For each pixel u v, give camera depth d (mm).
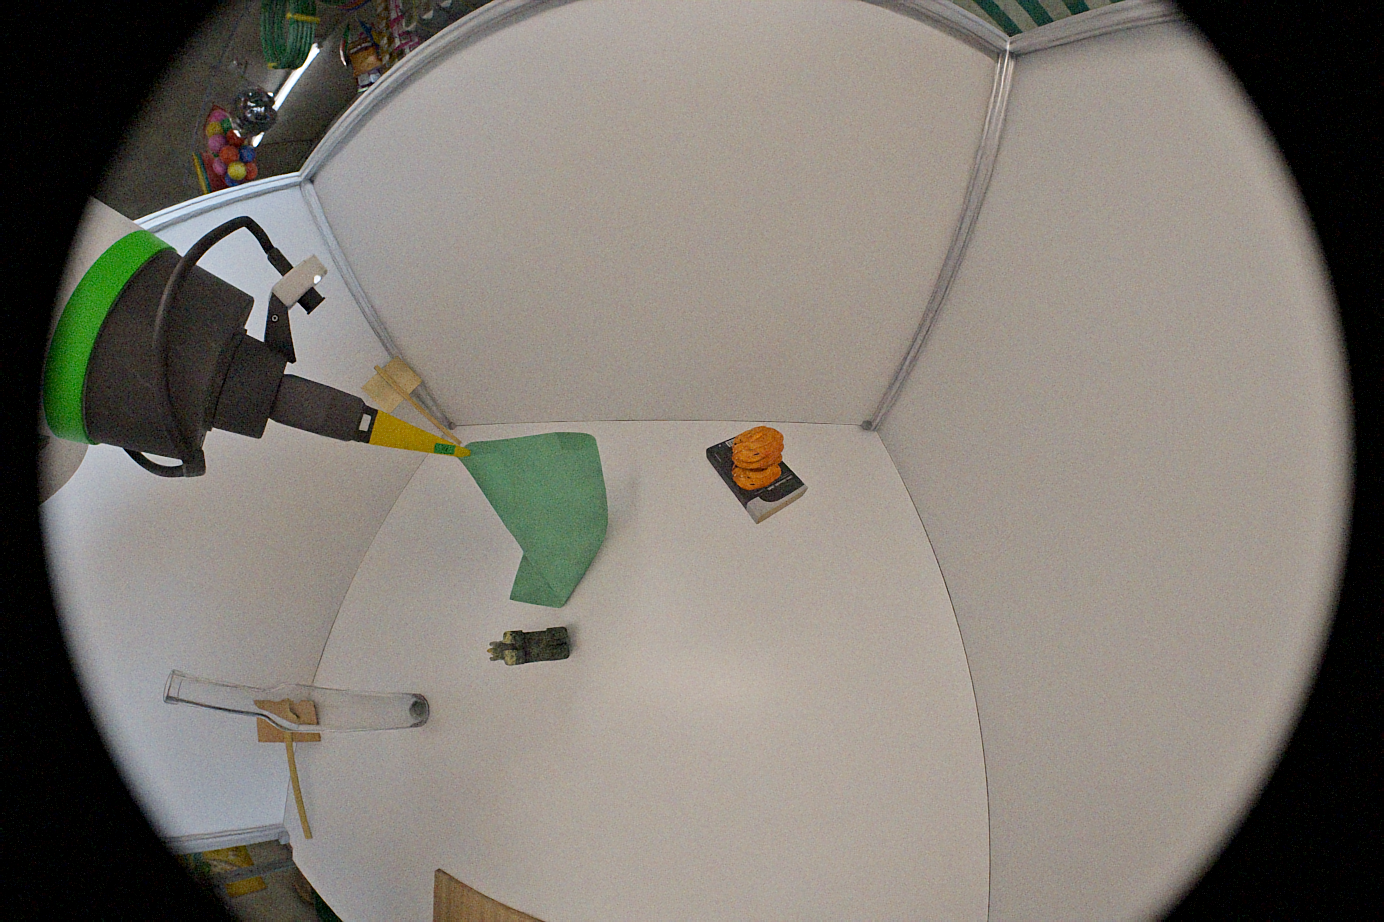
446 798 109
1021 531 189
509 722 205
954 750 144
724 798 162
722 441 530
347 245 196
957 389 303
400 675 206
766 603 323
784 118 171
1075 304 102
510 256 303
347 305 258
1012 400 208
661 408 553
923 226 235
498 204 238
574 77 127
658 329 415
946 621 266
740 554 373
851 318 371
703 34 96
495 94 119
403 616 270
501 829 103
